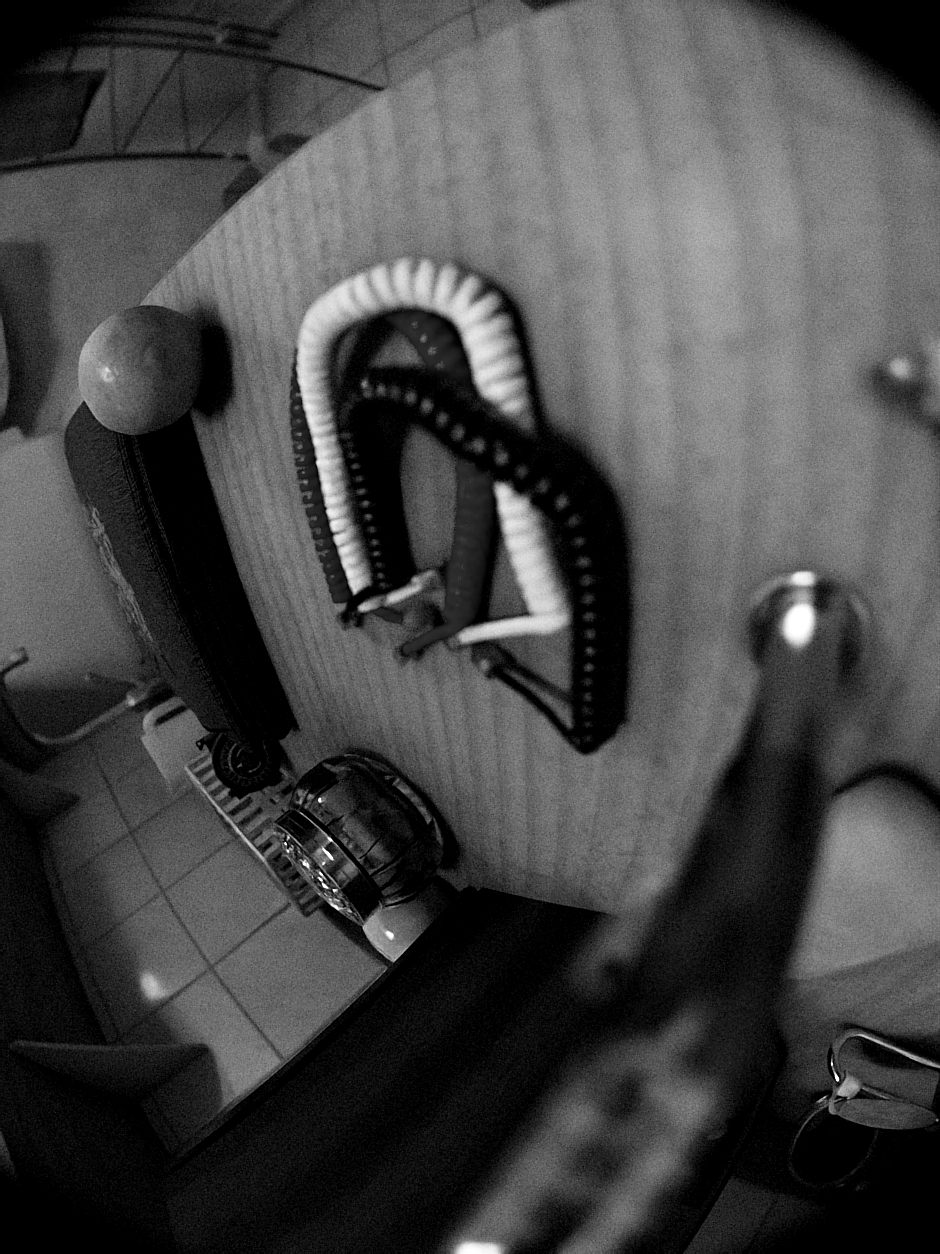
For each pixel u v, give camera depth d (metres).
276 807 0.446
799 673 0.073
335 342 0.129
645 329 0.092
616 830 0.180
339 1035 0.220
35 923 0.383
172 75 0.711
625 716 0.150
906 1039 0.109
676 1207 0.096
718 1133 0.118
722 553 0.106
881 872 0.079
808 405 0.077
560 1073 0.137
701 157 0.062
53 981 0.324
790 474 0.086
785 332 0.073
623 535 0.122
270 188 0.133
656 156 0.067
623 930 0.050
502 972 0.211
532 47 0.062
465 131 0.086
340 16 0.653
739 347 0.081
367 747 0.301
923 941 0.074
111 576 0.412
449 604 0.163
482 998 0.199
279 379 0.186
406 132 0.094
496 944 0.235
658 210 0.074
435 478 0.157
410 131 0.093
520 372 0.118
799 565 0.094
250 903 0.504
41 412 0.911
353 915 0.254
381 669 0.240
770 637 0.094
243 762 0.417
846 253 0.056
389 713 0.257
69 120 0.464
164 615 0.299
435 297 0.103
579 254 0.091
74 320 0.891
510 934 0.237
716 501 0.101
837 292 0.061
